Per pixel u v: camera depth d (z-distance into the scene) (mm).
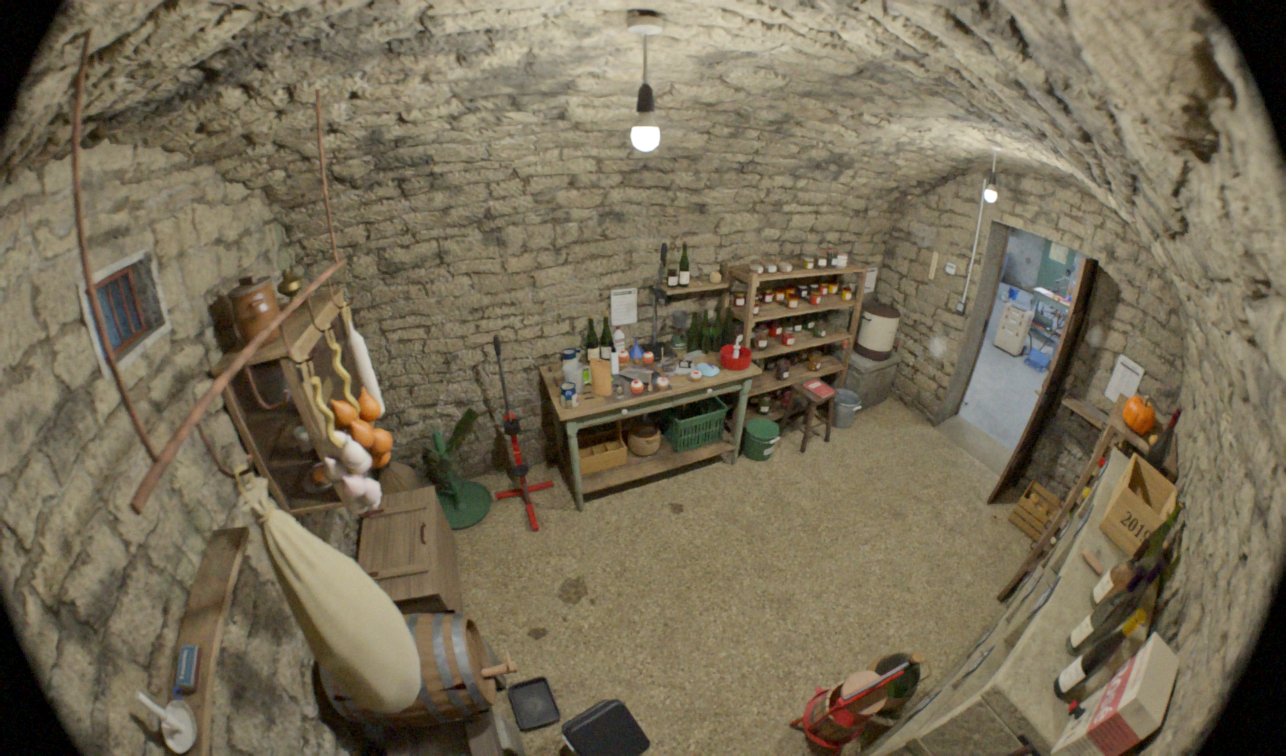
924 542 2149
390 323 2140
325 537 1425
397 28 561
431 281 2135
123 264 414
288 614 916
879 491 2612
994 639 1069
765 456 2968
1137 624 235
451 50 755
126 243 420
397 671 461
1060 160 957
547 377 2496
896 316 3131
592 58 970
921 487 2591
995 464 2680
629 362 2662
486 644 1465
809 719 1224
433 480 2693
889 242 3378
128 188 392
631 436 2756
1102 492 805
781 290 2962
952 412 3319
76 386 256
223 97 487
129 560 324
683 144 1807
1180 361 962
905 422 3324
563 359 2559
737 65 1077
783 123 1667
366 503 679
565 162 1774
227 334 963
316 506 1167
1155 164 138
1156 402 1177
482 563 2172
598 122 1519
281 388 974
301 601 351
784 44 831
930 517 2325
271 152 928
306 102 738
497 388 2588
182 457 627
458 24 619
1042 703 363
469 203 1841
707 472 2903
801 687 1488
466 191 1747
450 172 1604
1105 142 276
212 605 490
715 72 1132
